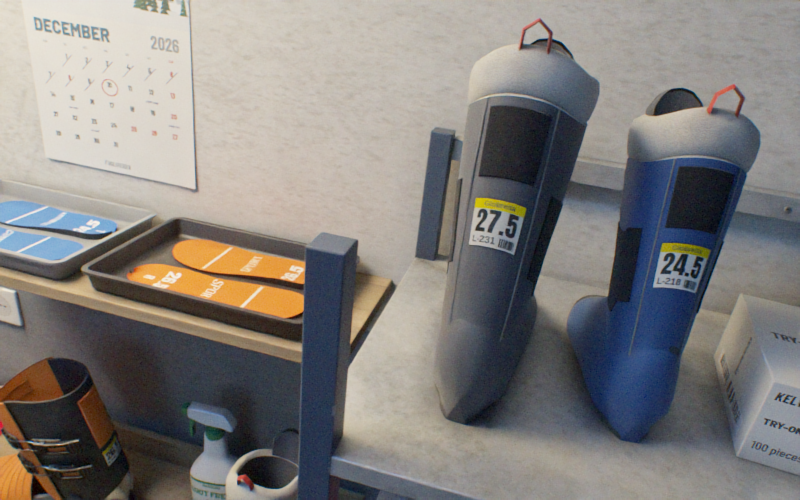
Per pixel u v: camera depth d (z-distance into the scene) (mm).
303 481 488
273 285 846
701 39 673
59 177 1006
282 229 931
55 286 784
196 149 911
